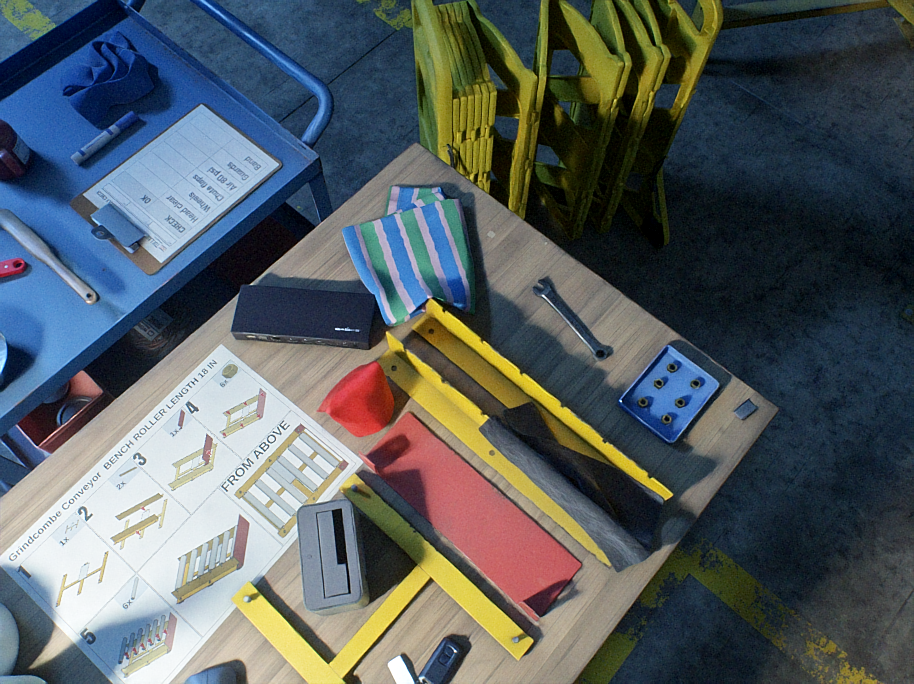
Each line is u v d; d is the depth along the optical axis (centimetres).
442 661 93.0
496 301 115.6
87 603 96.8
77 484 103.2
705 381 109.9
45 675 93.3
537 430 105.6
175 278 120.1
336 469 104.3
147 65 140.6
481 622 94.9
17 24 255.4
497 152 191.6
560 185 210.5
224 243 124.2
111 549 99.6
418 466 104.2
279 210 167.6
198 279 160.1
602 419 107.6
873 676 172.3
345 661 93.0
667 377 110.1
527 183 188.5
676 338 113.1
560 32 172.9
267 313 111.2
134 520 101.2
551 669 93.8
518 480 103.5
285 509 101.9
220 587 97.7
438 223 118.8
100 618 96.0
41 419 146.4
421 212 119.8
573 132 189.2
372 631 94.4
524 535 100.4
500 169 195.3
